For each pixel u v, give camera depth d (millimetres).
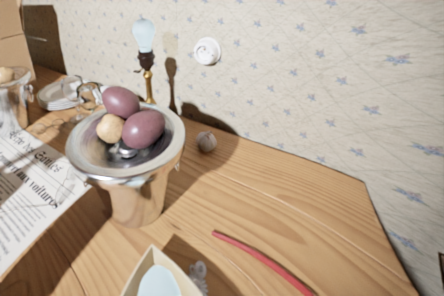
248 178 491
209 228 398
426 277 523
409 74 407
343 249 380
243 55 562
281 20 484
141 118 377
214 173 513
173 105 768
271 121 573
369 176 489
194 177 507
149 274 299
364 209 433
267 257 358
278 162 524
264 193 454
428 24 384
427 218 479
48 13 1076
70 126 721
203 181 495
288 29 481
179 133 378
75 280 351
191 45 645
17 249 399
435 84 403
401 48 400
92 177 308
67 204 461
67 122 743
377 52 411
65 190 494
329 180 473
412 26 389
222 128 675
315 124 508
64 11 985
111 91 421
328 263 364
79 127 414
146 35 547
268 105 565
